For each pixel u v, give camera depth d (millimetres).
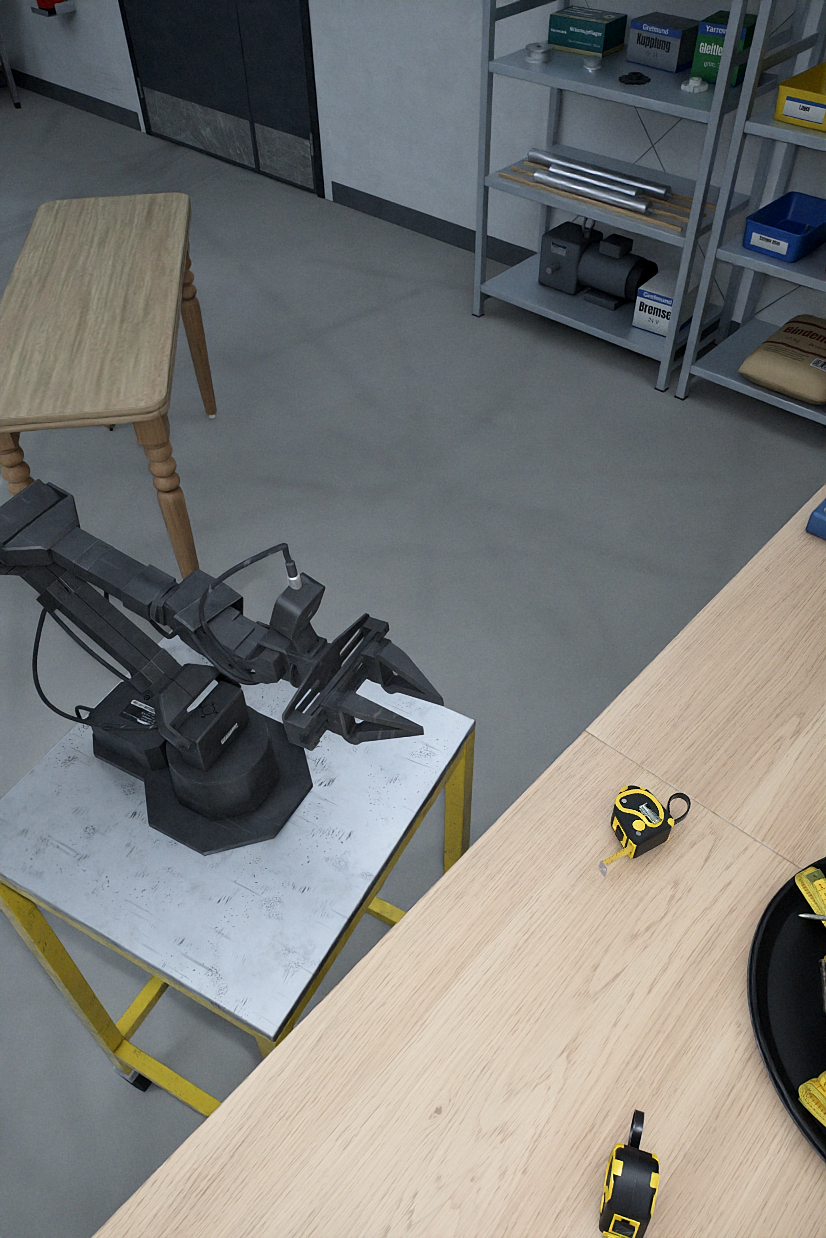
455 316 3773
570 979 947
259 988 982
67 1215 1591
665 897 1007
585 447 3119
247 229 4413
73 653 2510
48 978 1882
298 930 1026
